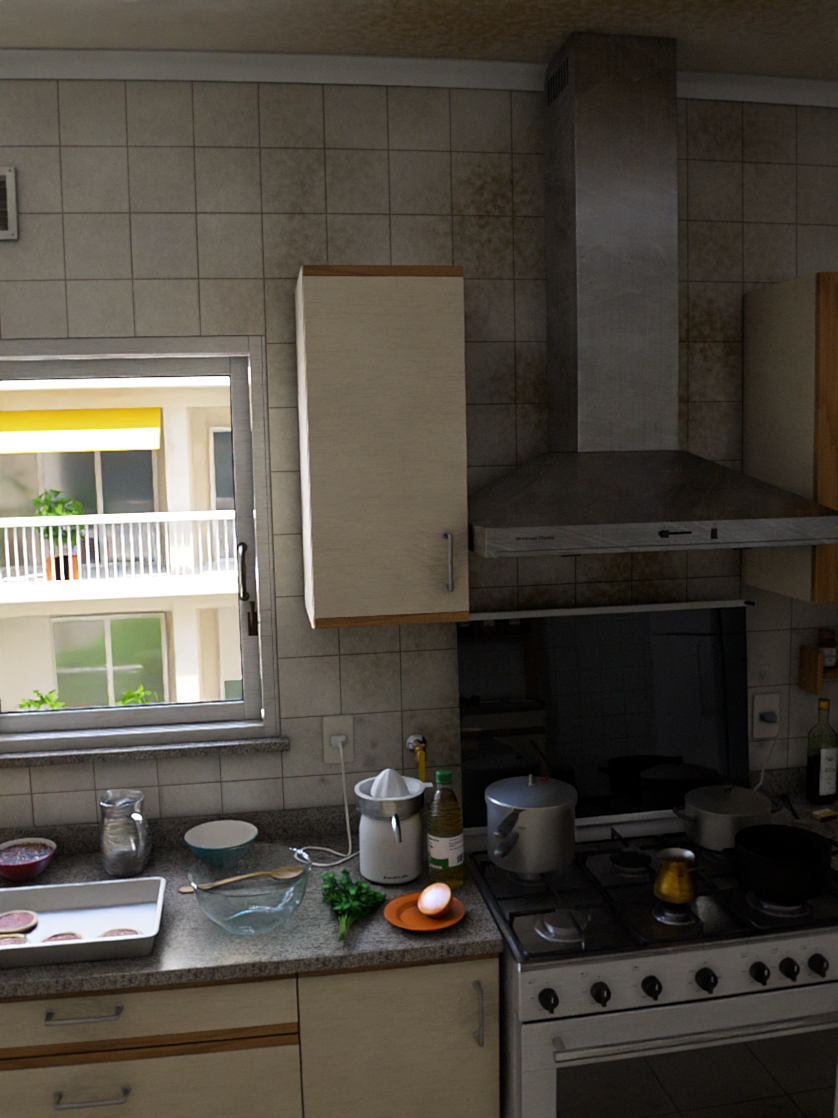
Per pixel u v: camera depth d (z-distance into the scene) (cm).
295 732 239.5
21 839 225.6
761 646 256.4
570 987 186.6
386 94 226.5
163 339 225.4
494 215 233.5
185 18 197.7
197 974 179.8
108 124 217.7
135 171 219.8
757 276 245.4
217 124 221.4
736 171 241.6
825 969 191.4
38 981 175.3
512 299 236.3
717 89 237.4
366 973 187.8
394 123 227.5
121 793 226.6
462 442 202.9
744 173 242.0
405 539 203.2
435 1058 192.0
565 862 217.3
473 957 190.8
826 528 203.4
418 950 186.1
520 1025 190.0
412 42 213.7
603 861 231.0
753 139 241.4
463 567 205.7
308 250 227.7
